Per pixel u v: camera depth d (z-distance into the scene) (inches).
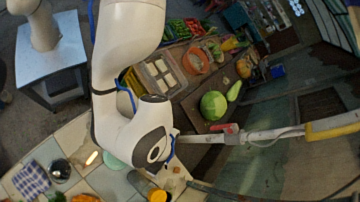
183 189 24.30
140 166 9.26
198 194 21.46
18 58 10.96
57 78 27.79
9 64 20.97
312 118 40.00
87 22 46.40
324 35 79.36
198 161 68.41
